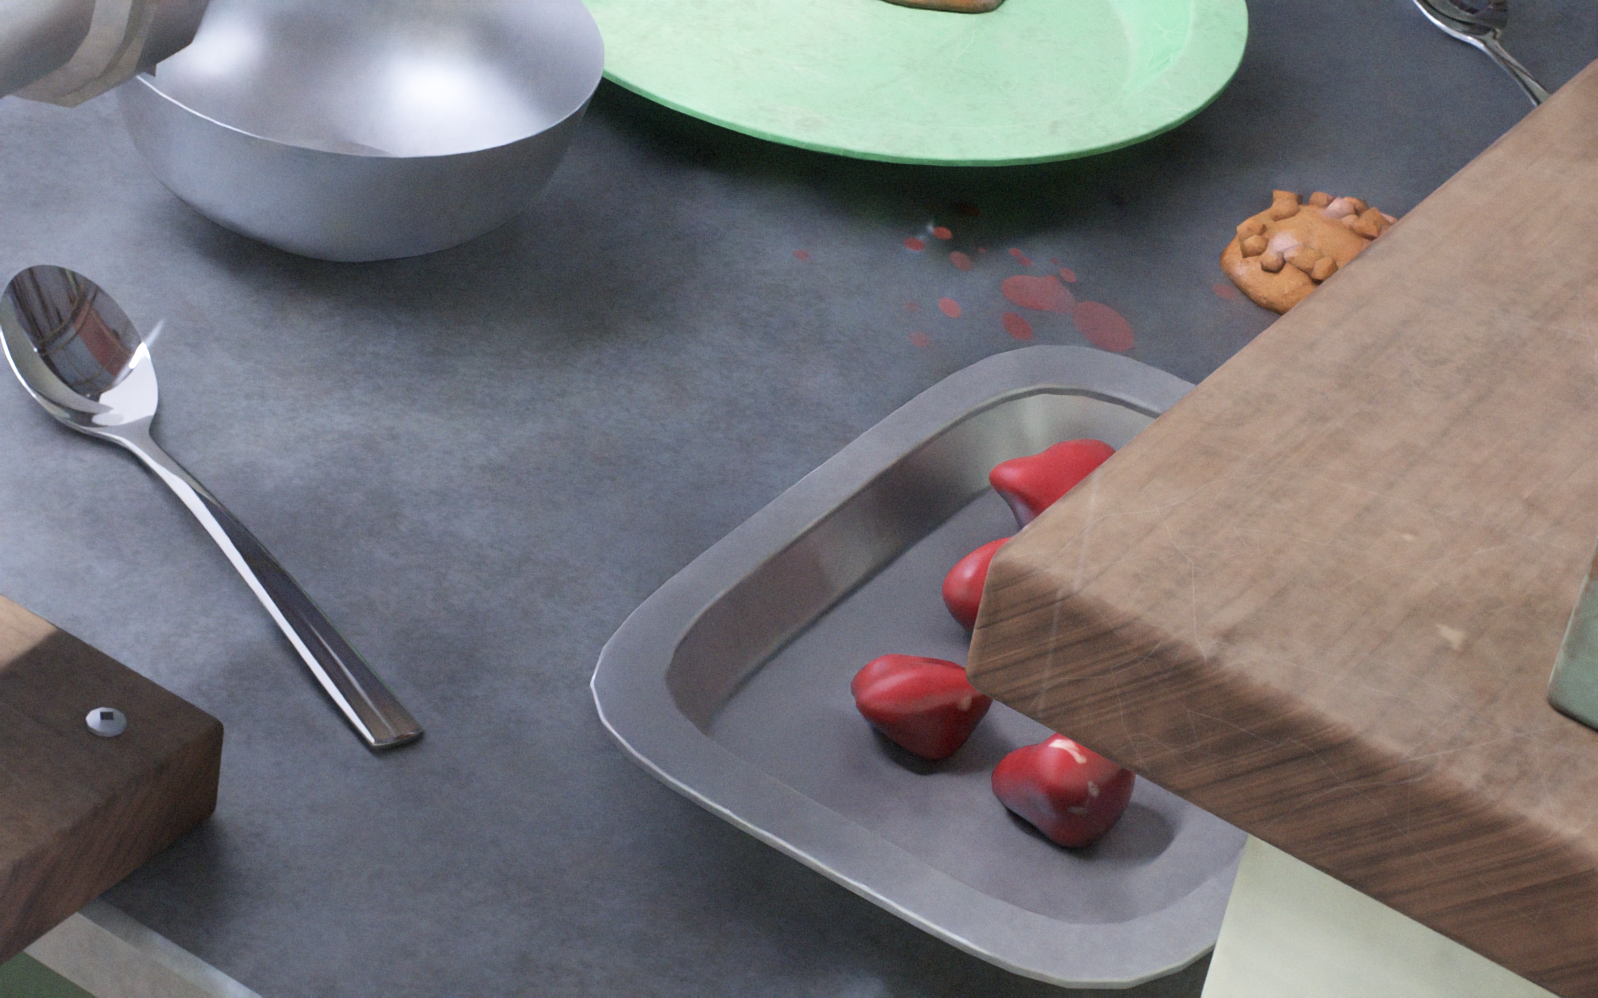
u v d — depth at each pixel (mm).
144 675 1031
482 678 1052
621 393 1172
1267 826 671
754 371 1193
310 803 1000
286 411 1138
